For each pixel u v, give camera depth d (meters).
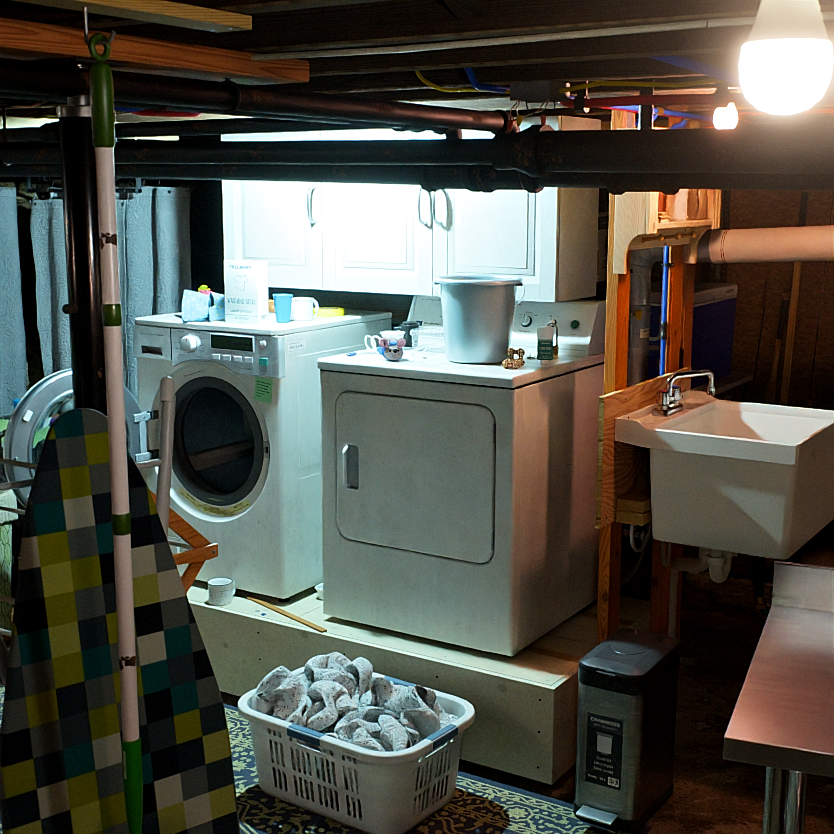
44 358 6.164
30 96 2.040
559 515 4.068
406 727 3.476
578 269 4.211
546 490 3.966
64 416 1.846
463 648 3.999
